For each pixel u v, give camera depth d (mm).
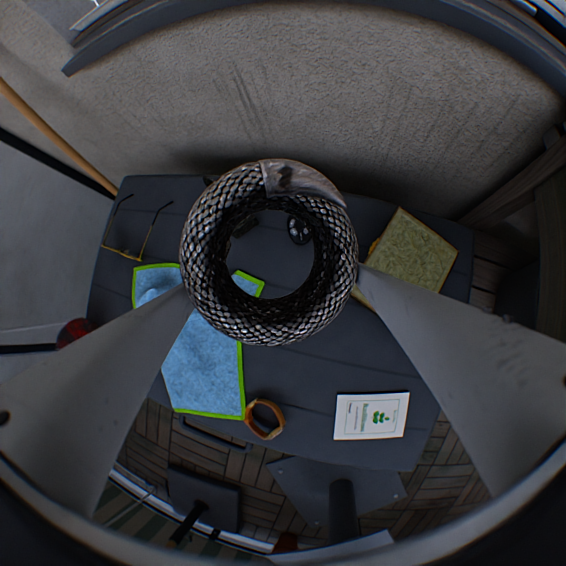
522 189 236
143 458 958
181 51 229
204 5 124
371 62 213
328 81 274
